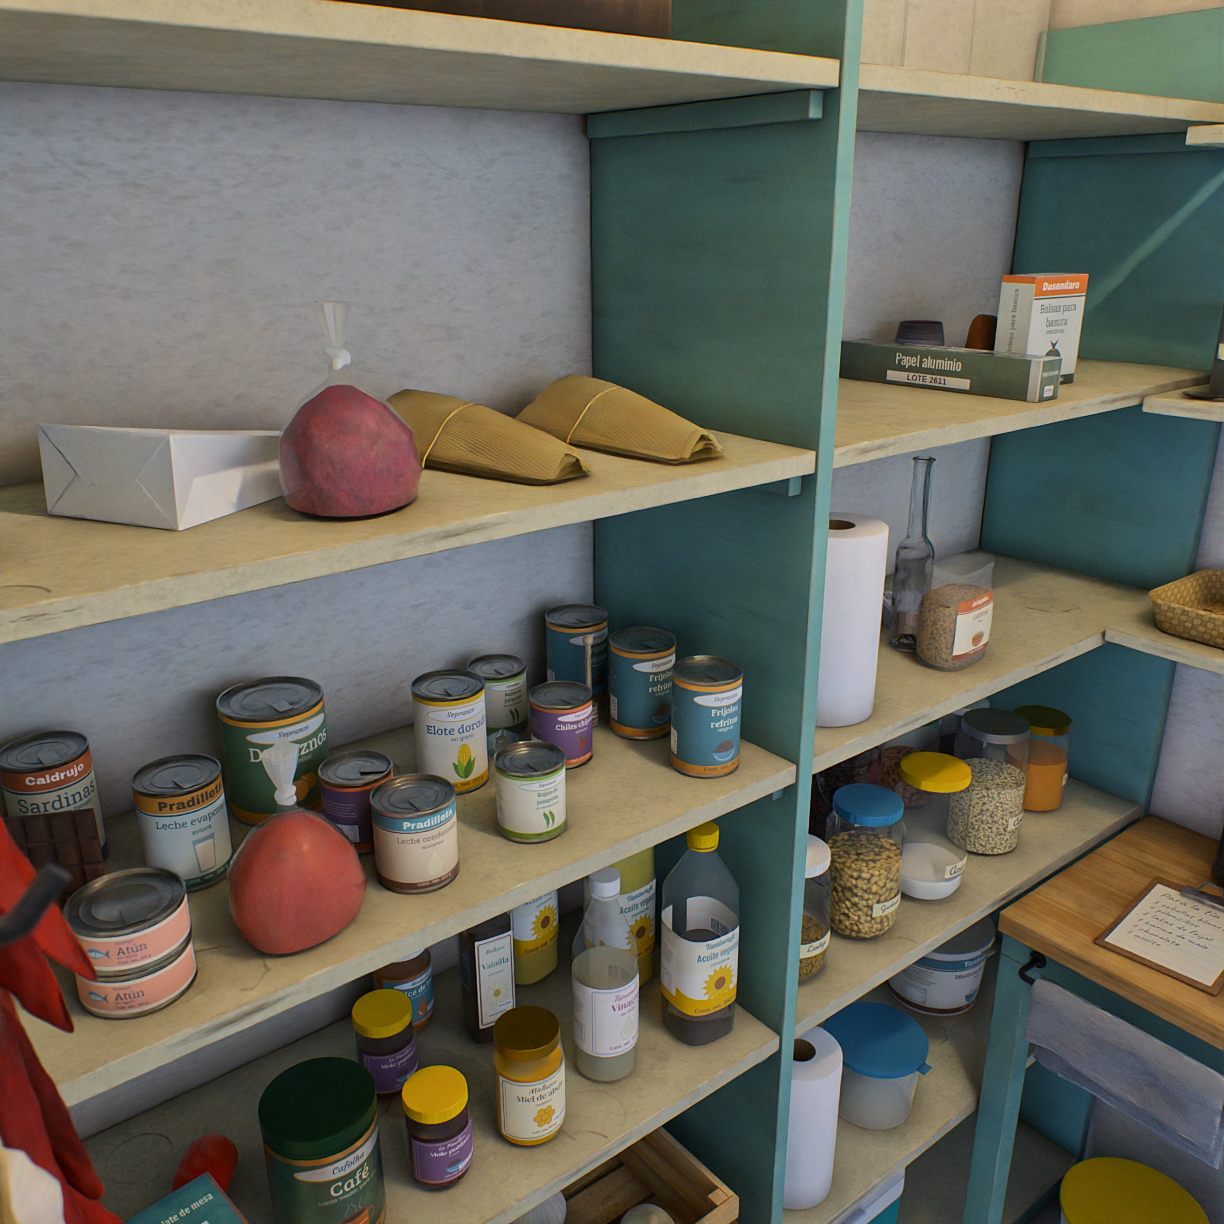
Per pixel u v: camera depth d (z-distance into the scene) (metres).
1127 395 1.414
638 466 1.005
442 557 1.253
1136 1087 1.411
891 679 1.397
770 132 1.024
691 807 1.099
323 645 1.189
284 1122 0.990
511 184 1.181
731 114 1.033
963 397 1.366
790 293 1.048
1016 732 1.610
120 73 0.831
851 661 1.240
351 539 0.784
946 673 1.414
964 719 1.652
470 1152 1.113
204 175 0.987
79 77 0.853
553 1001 1.366
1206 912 1.557
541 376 1.271
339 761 1.041
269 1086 1.031
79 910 0.819
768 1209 1.406
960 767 1.531
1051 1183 2.024
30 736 1.000
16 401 0.942
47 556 0.749
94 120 0.922
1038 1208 2.092
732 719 1.141
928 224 1.627
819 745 1.225
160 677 1.086
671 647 1.218
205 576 0.720
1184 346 1.598
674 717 1.156
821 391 1.044
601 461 1.026
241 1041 1.260
